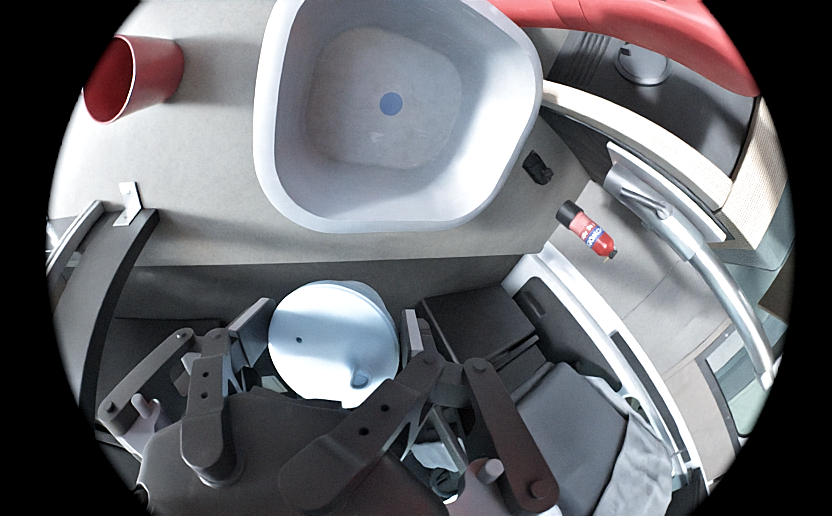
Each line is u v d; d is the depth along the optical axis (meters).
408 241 0.456
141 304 0.189
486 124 0.257
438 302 0.665
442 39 0.171
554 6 0.083
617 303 0.582
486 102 0.245
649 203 0.177
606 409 0.415
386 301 0.588
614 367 0.584
